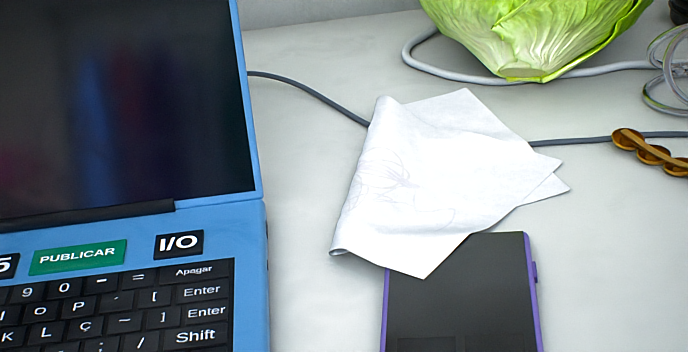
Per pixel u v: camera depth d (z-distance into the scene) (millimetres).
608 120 706
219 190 638
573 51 732
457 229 611
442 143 695
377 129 699
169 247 604
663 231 597
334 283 589
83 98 624
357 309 568
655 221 606
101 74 622
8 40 617
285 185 680
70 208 637
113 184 635
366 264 601
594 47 749
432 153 689
